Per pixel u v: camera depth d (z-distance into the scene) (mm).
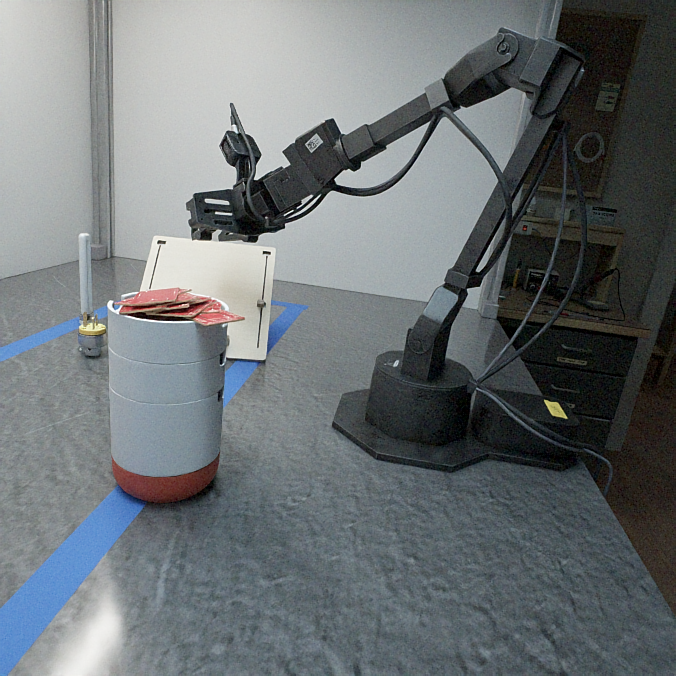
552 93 500
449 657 350
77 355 763
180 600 369
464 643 362
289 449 582
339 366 847
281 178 650
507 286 2328
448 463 575
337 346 942
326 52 1233
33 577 372
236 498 487
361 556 433
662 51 2132
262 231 768
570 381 1982
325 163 620
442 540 464
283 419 649
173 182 1377
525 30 1161
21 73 1070
